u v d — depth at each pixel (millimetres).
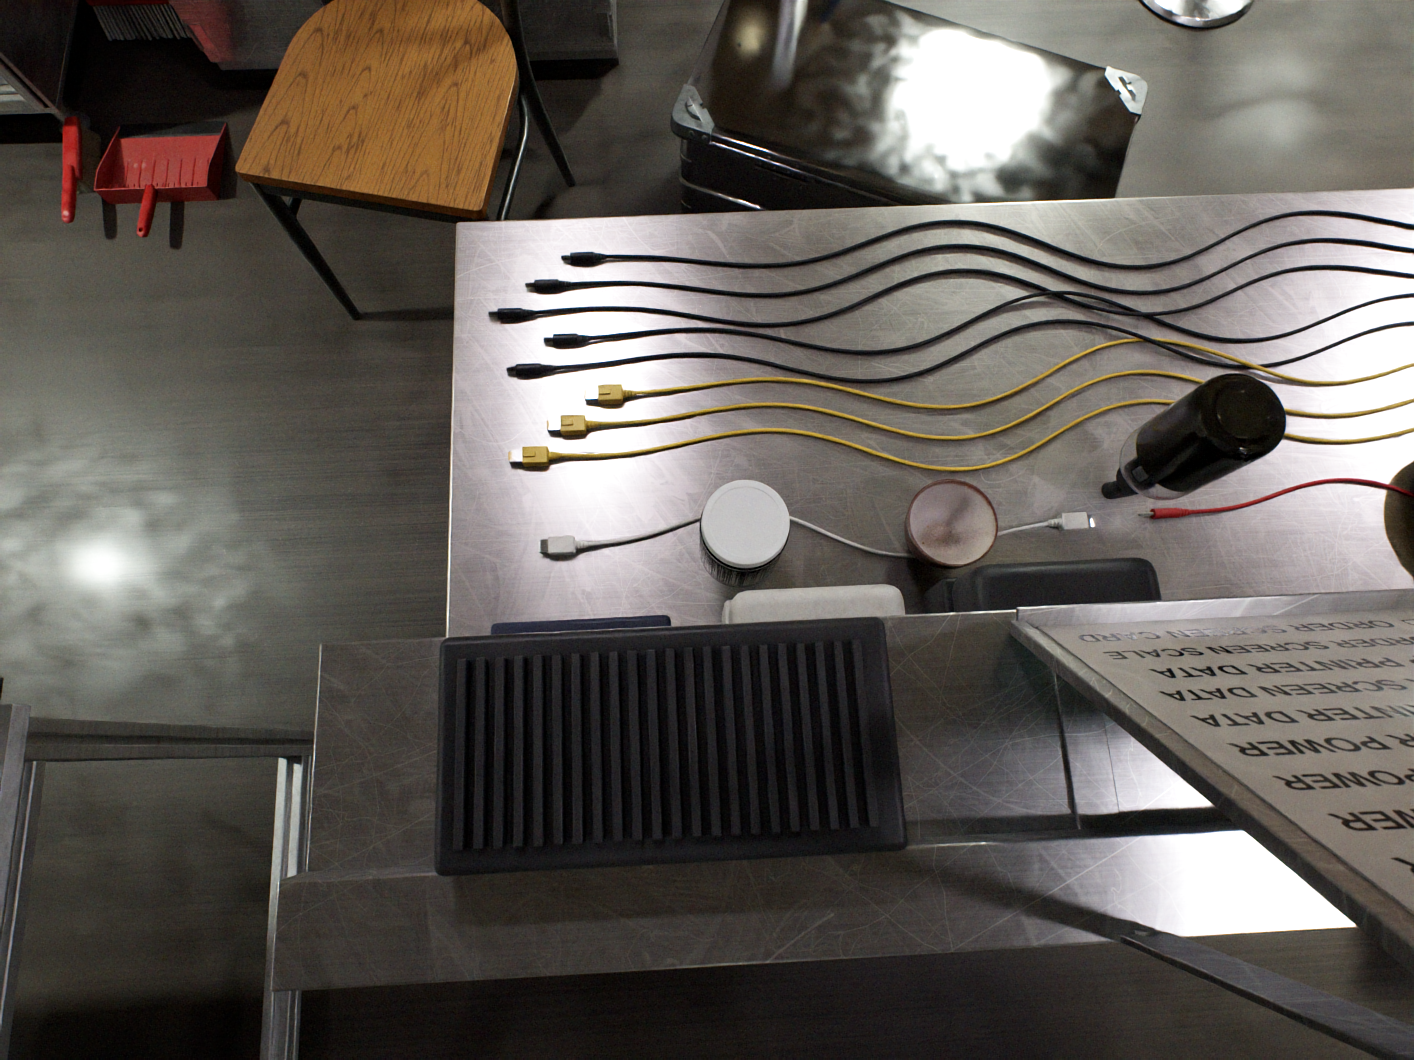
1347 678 371
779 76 1488
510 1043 1410
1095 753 438
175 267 1768
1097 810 431
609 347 792
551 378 783
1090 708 443
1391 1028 258
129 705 1541
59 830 1485
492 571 737
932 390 785
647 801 373
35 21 1685
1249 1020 1432
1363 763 300
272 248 1783
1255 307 811
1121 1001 1437
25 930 1444
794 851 369
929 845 400
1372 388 791
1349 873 234
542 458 752
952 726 443
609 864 367
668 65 1913
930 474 764
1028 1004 1434
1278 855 253
